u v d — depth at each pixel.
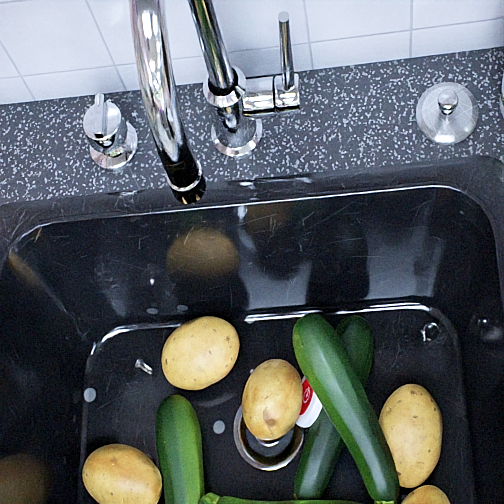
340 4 0.840
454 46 0.897
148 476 0.950
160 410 0.992
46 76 0.926
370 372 1.014
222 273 0.983
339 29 0.871
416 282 1.000
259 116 0.855
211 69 0.804
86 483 0.966
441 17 0.860
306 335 0.932
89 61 0.906
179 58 0.904
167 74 0.551
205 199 0.883
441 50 0.902
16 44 0.882
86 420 1.044
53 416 0.975
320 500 0.931
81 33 0.869
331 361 0.923
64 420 1.000
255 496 0.984
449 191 0.855
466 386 0.987
